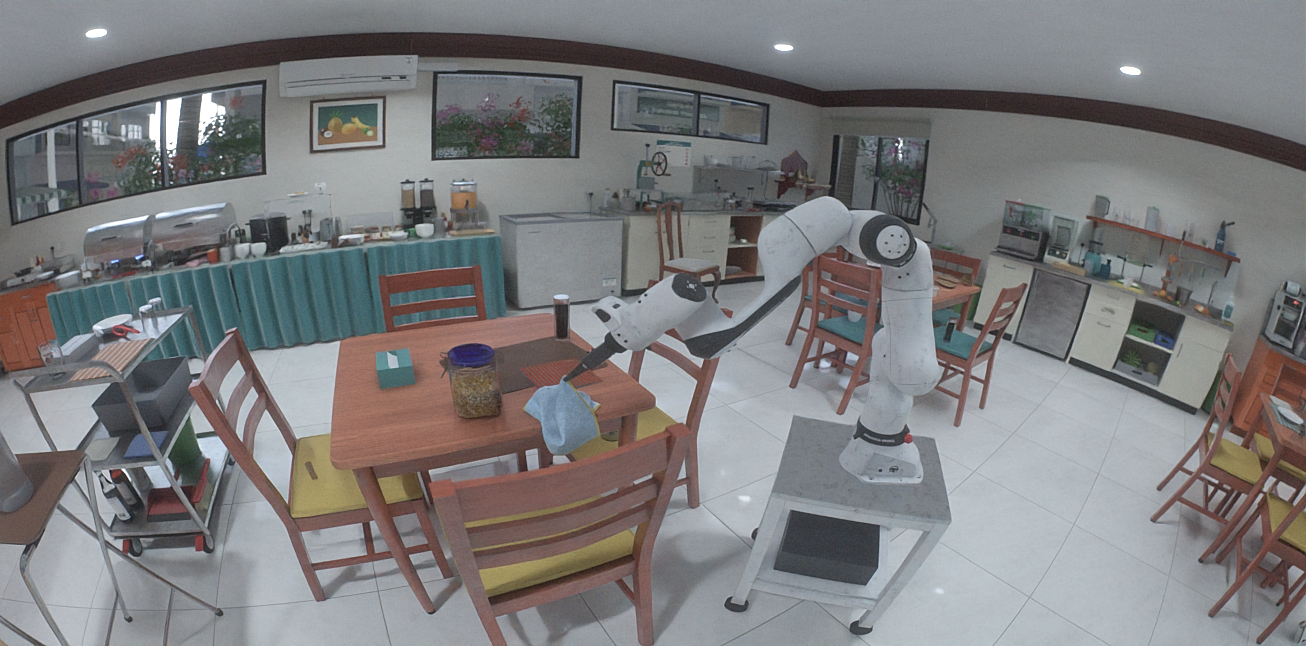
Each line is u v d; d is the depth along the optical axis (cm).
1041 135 314.7
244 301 258.7
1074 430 198.3
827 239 81.2
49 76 125.2
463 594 118.3
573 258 388.8
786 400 251.5
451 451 89.7
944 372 269.8
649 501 84.4
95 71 163.9
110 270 229.1
